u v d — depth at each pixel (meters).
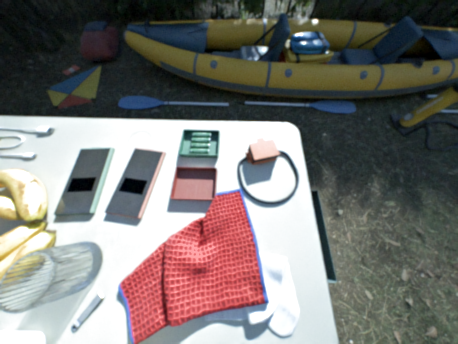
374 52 1.374
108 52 1.441
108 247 0.244
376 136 1.185
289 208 0.270
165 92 1.367
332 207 0.961
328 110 1.263
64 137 0.329
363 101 1.337
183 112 1.259
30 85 1.381
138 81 1.424
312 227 0.258
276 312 0.209
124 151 0.315
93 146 0.320
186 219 0.262
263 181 0.291
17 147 0.318
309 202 0.275
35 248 0.220
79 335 0.201
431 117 1.268
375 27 1.366
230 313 0.208
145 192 0.270
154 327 0.191
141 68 1.496
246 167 0.302
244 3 1.735
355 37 1.406
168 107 1.294
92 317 0.209
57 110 1.274
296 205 0.272
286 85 1.157
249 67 1.121
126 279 0.217
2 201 0.241
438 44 1.215
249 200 0.276
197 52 1.155
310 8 2.021
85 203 0.261
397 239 0.889
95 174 0.283
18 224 0.257
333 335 0.203
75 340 0.199
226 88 1.259
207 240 0.236
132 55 1.585
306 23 1.381
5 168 0.298
